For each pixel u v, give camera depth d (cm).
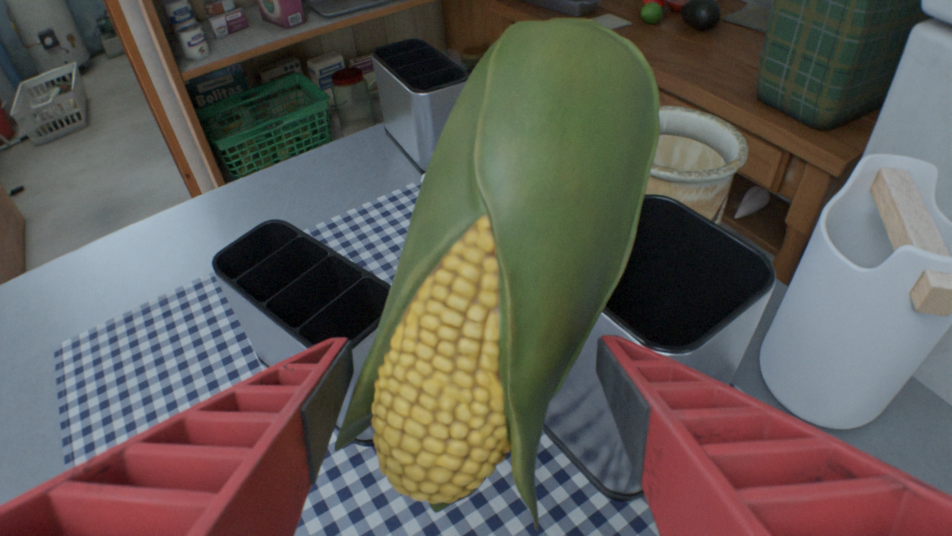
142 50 152.1
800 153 82.4
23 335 60.1
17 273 203.1
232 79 162.1
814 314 38.8
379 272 62.7
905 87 47.3
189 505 7.3
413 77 73.5
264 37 137.0
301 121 177.7
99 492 7.5
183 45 128.3
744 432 9.9
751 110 88.2
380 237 67.0
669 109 51.9
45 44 341.1
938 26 43.2
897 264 31.3
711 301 38.1
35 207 250.8
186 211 74.9
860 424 42.2
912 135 48.7
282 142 165.9
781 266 97.9
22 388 54.3
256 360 54.9
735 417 9.8
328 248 46.3
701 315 39.6
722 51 105.6
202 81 157.9
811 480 8.6
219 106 160.8
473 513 42.3
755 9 120.2
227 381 53.3
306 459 11.0
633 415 11.4
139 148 281.0
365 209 71.3
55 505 7.5
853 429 43.8
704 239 36.2
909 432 42.8
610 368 13.4
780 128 83.9
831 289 36.5
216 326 58.7
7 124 309.1
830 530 7.3
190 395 52.3
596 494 42.5
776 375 44.8
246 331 50.3
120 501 7.4
